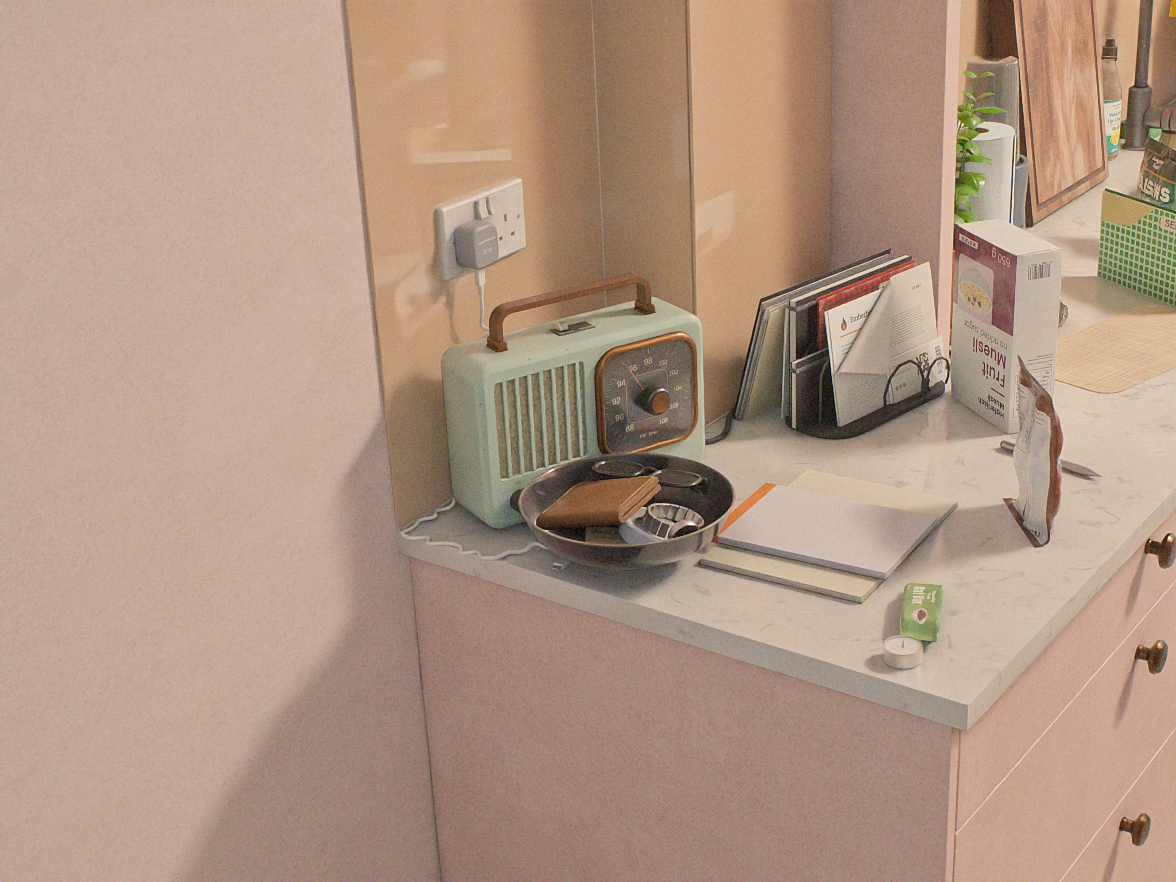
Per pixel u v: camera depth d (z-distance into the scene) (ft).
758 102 7.269
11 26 4.902
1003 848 6.170
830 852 6.021
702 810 6.316
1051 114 9.870
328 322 6.172
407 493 6.682
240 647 6.143
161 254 5.504
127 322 5.450
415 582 6.810
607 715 6.435
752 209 7.402
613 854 6.682
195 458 5.794
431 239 6.499
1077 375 7.783
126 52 5.238
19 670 5.381
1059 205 10.038
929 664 5.629
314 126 5.925
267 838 6.458
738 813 6.215
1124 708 7.016
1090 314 8.497
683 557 6.148
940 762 5.606
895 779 5.739
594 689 6.428
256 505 6.067
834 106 7.782
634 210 7.221
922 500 6.659
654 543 5.999
